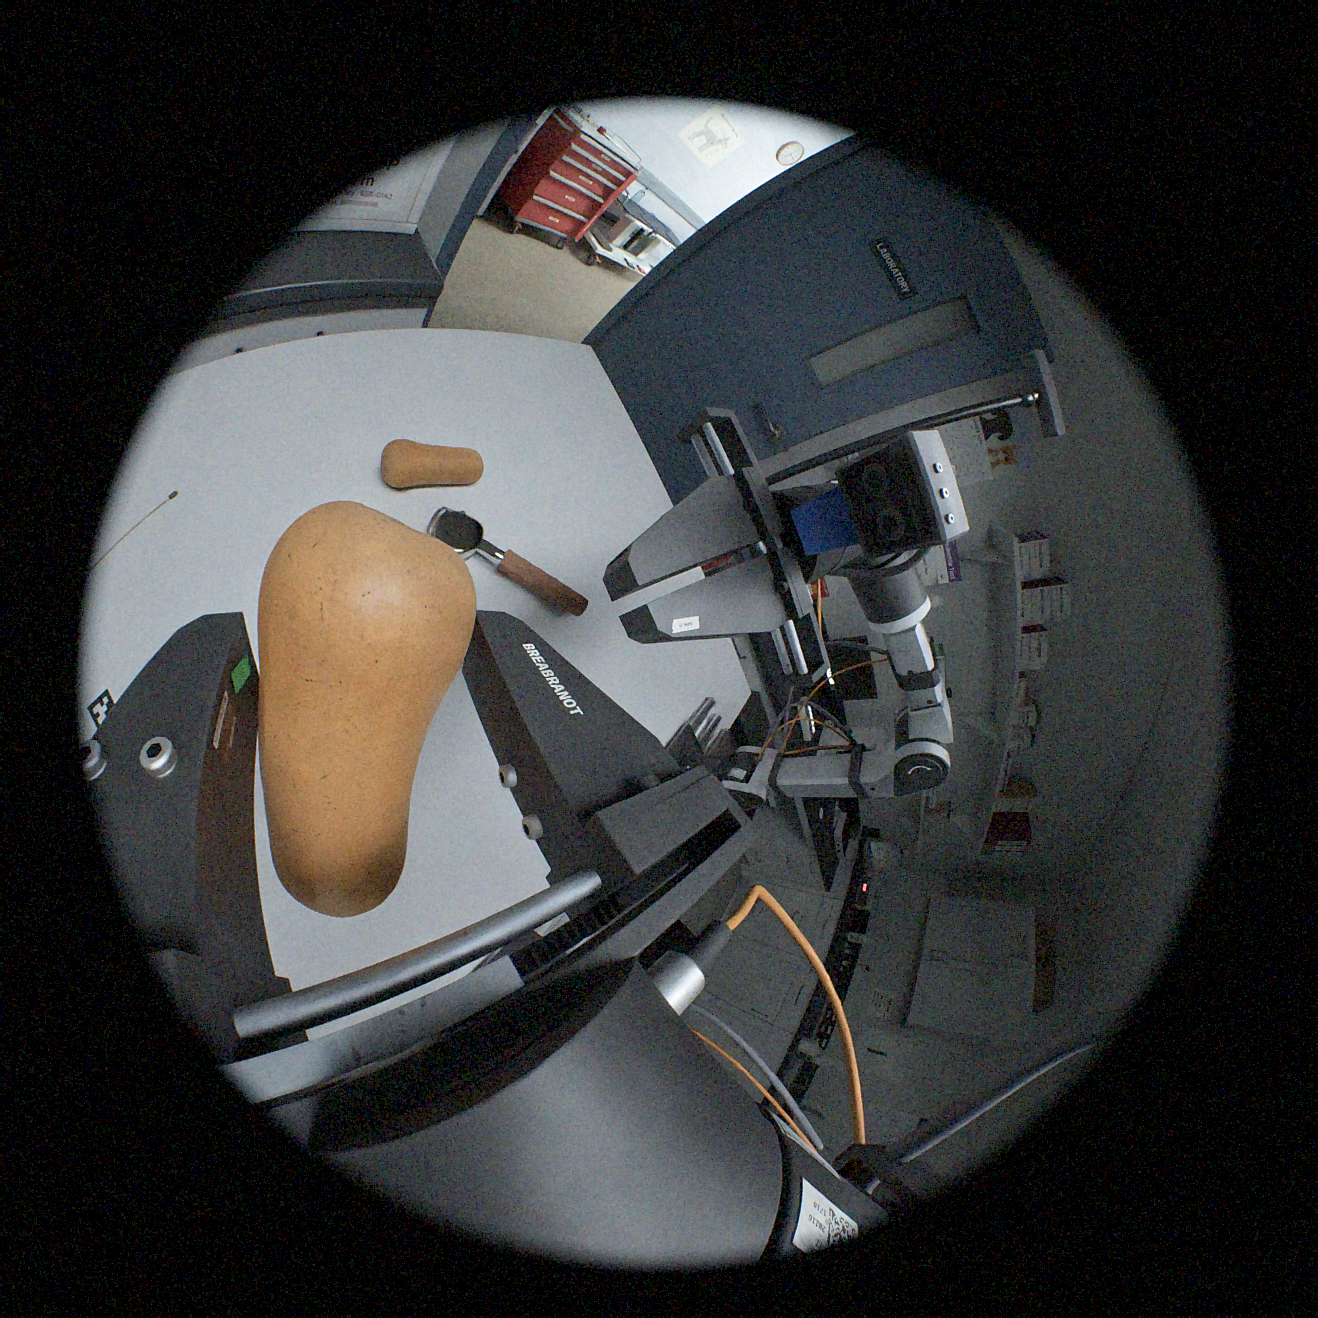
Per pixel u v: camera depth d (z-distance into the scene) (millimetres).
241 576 171
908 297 476
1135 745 665
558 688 82
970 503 856
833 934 1609
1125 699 666
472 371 345
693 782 72
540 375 435
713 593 124
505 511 400
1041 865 1275
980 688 1184
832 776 377
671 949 1731
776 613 144
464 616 71
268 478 178
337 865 59
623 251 1617
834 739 1626
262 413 153
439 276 231
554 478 460
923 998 1126
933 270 370
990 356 448
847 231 410
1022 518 746
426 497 319
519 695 73
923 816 1523
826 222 415
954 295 389
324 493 229
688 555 118
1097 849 905
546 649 92
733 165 895
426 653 62
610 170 722
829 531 127
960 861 1727
